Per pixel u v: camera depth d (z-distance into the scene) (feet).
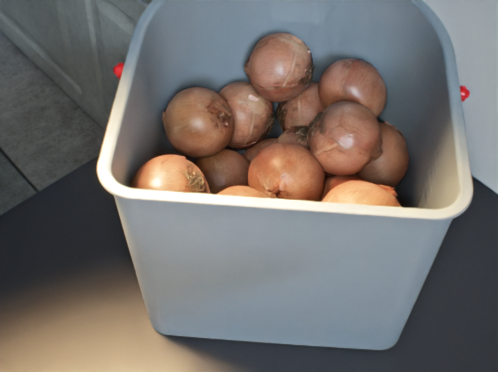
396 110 3.009
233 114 3.006
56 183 3.297
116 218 3.192
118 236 3.137
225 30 2.996
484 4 2.858
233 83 3.087
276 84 2.914
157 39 2.716
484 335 2.893
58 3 6.292
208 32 2.955
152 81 2.740
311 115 3.038
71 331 2.866
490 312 2.955
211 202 2.140
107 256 3.077
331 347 2.854
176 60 2.895
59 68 7.017
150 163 2.455
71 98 7.104
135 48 2.519
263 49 2.919
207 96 2.832
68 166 6.694
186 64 2.961
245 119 3.006
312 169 2.646
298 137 2.859
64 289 2.977
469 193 2.179
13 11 7.165
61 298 2.952
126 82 2.421
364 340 2.786
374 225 2.214
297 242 2.309
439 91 2.568
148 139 2.724
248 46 3.090
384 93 2.919
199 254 2.400
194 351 2.832
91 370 2.771
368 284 2.473
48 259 3.060
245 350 2.840
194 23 2.880
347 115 2.655
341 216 2.190
